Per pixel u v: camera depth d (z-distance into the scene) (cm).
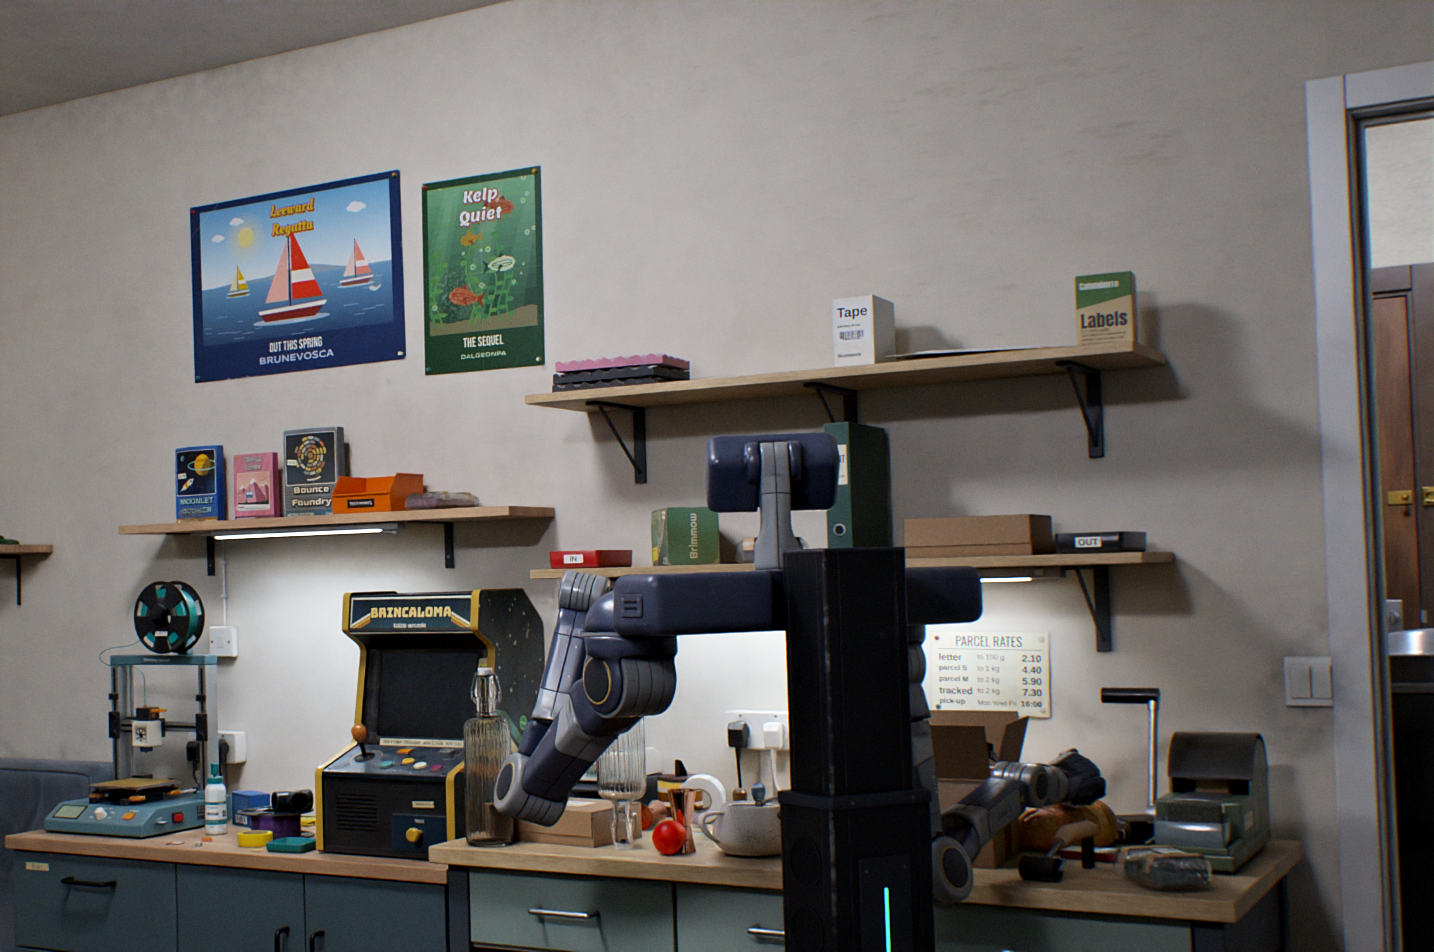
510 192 385.1
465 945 317.1
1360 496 295.2
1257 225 305.6
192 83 434.0
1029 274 326.0
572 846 313.1
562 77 378.9
